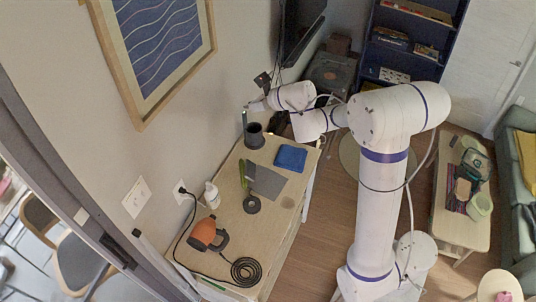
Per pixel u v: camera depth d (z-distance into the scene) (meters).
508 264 1.682
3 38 0.368
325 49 2.777
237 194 1.428
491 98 2.460
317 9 2.006
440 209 1.794
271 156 1.571
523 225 1.673
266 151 1.591
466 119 2.767
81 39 0.547
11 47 0.391
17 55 0.410
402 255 0.940
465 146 1.992
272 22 1.551
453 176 1.950
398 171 0.663
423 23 2.259
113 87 0.700
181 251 1.242
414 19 2.271
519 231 1.664
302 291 1.895
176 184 1.175
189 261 1.216
